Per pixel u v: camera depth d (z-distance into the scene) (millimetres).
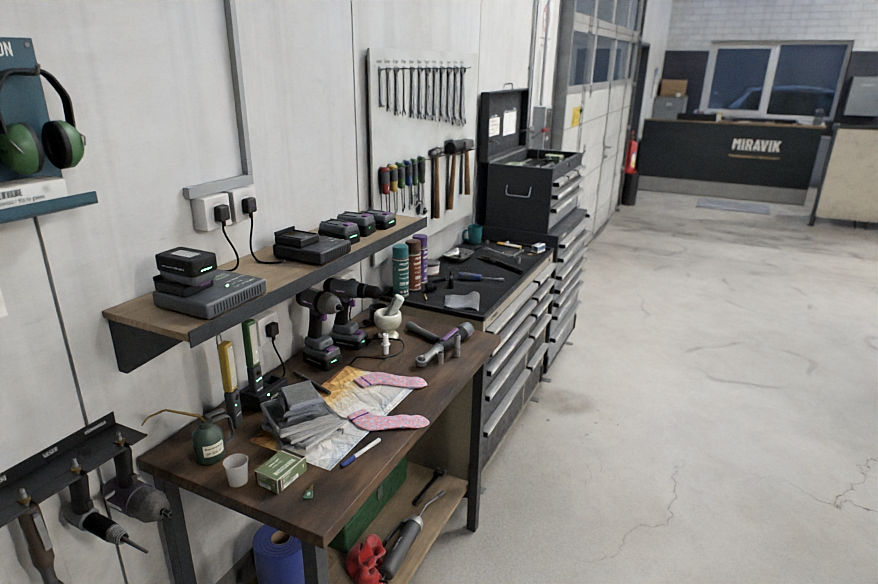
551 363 3463
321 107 1878
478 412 2209
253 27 1559
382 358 1860
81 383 1291
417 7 2309
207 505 1725
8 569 1216
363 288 1928
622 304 4743
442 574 2226
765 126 8053
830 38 8943
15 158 1021
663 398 3415
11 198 1020
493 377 2431
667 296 4917
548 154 3542
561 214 3305
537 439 3030
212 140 1502
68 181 1186
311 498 1319
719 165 8463
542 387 3517
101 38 1196
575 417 3222
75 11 1140
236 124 1565
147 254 1386
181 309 1277
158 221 1397
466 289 2464
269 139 1689
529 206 3080
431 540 2094
